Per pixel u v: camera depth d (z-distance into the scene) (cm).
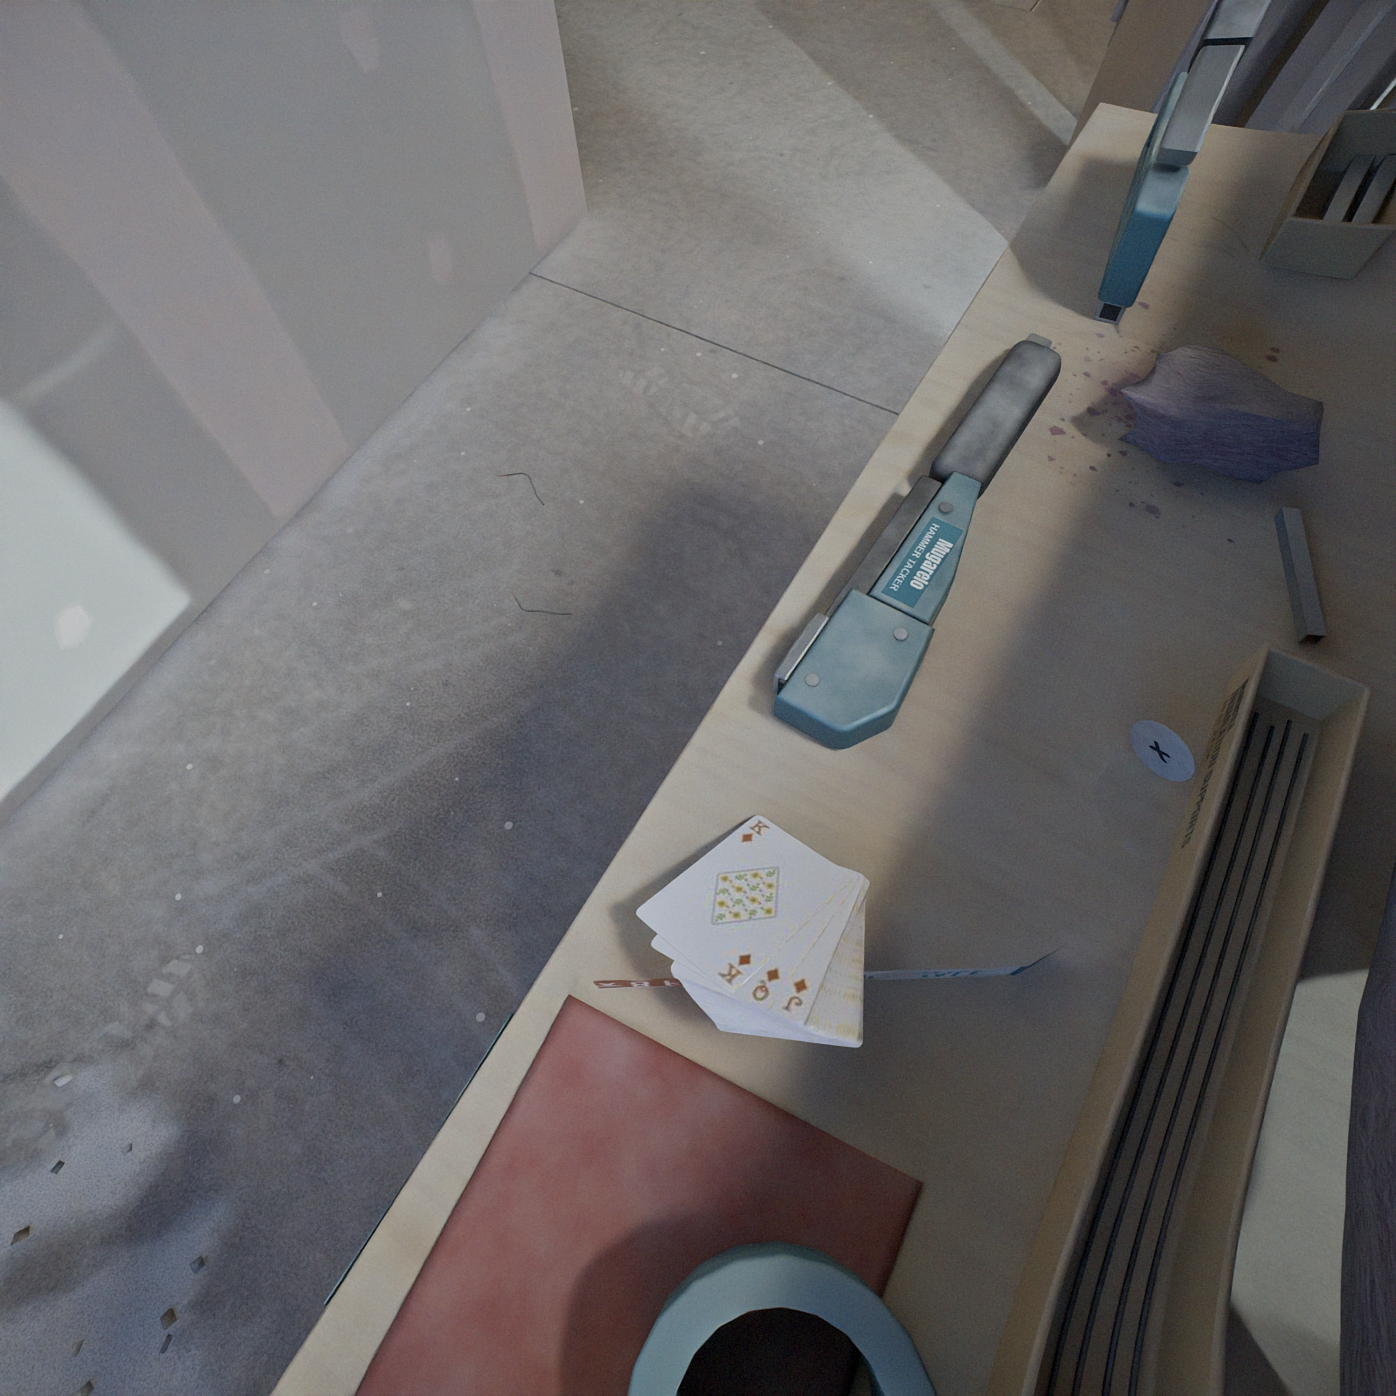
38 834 140.2
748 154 213.4
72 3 108.5
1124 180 68.9
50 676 135.9
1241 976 41.4
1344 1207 37.6
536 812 138.7
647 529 163.1
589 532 163.3
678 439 172.6
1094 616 51.0
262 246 135.3
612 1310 36.6
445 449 173.7
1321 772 44.3
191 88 118.6
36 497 122.3
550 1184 38.8
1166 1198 37.4
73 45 109.0
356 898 133.6
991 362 60.4
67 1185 117.4
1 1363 110.9
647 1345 31.0
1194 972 41.6
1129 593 51.6
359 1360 36.3
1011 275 64.3
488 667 151.0
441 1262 37.6
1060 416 58.0
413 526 165.4
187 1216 115.0
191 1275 112.1
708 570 158.4
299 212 138.2
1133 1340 35.4
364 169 145.1
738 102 223.8
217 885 135.3
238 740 146.5
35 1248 115.0
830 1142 39.2
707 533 162.1
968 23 235.4
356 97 138.2
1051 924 43.2
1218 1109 38.5
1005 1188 38.2
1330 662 49.1
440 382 182.1
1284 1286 36.5
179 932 132.1
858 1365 35.5
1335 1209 37.6
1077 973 42.1
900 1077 40.4
